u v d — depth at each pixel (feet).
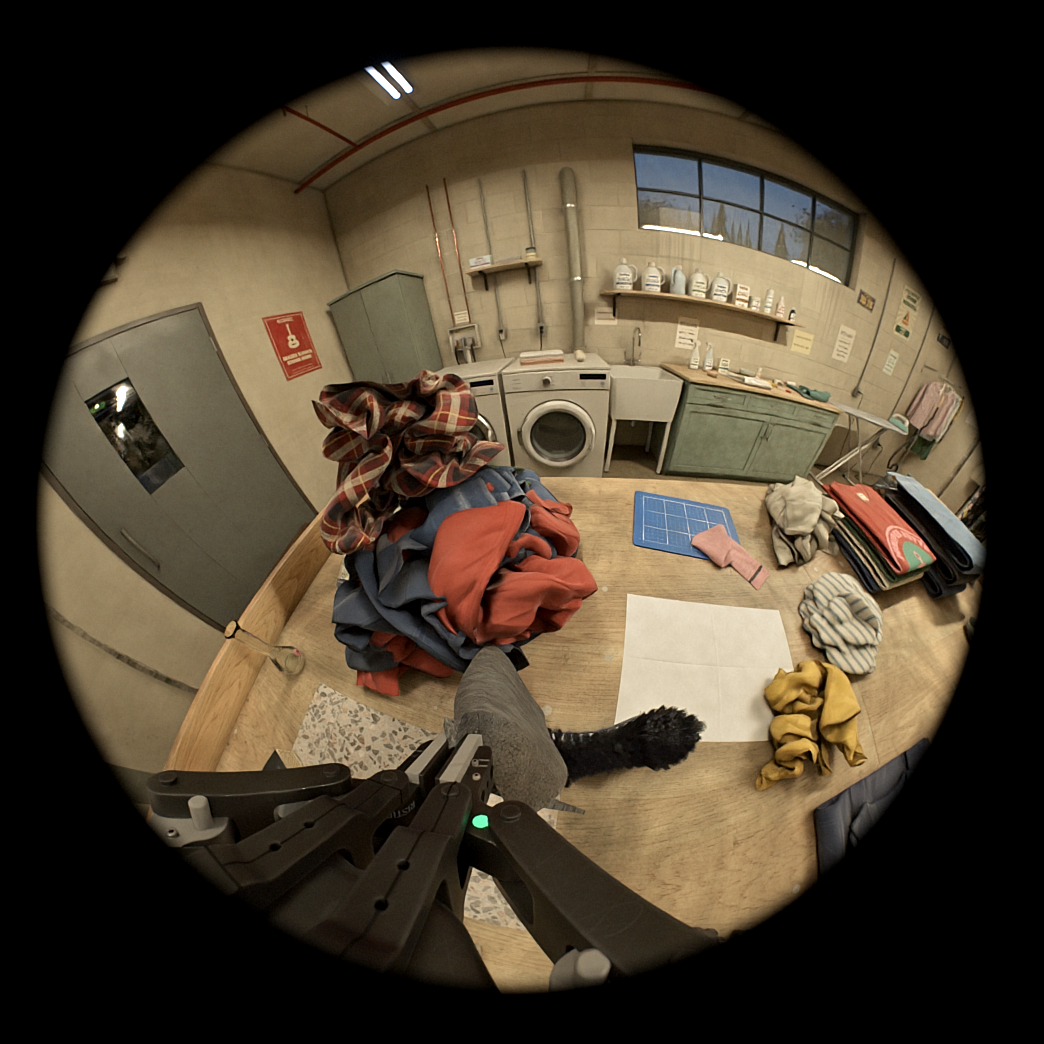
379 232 3.952
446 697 0.926
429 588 0.790
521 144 2.155
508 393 4.880
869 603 0.567
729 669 0.785
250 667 0.925
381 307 4.659
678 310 4.601
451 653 0.771
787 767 0.355
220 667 0.739
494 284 5.060
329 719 0.823
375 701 0.910
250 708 0.794
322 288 4.322
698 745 0.607
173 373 1.730
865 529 0.764
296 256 3.158
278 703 0.849
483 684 0.499
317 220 3.083
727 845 0.278
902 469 3.664
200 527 2.700
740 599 1.009
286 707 0.840
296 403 4.685
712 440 5.258
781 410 4.042
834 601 0.689
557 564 0.894
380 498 1.105
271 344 3.571
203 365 2.241
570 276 4.489
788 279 2.725
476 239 4.203
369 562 0.893
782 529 1.144
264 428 3.957
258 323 3.070
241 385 3.177
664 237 3.336
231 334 2.584
